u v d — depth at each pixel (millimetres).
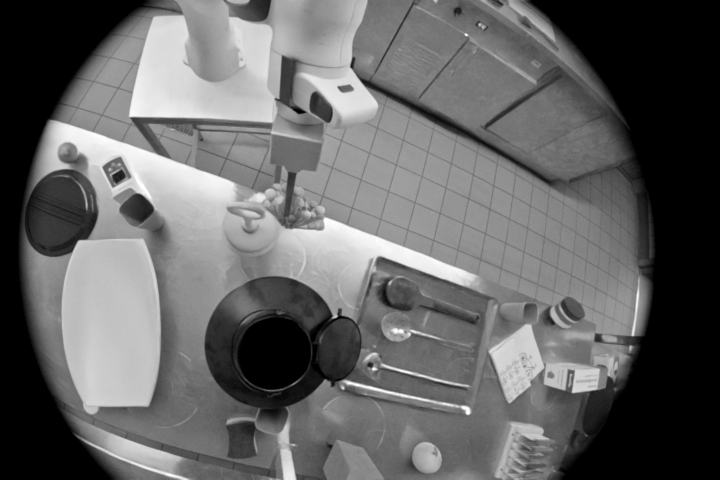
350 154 1759
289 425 648
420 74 1575
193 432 592
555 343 887
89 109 1386
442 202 1891
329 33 236
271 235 664
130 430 557
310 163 327
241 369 340
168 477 257
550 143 1720
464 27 1207
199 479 269
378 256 734
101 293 561
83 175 587
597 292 2232
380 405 710
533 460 709
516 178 2101
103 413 545
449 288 796
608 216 2404
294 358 634
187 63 740
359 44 1500
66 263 562
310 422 661
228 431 588
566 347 900
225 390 385
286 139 301
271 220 667
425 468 648
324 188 1689
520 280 1994
